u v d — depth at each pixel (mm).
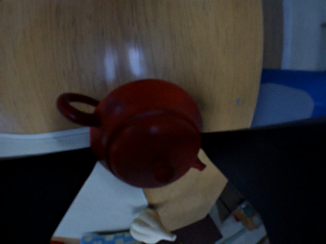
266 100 408
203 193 198
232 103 120
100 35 60
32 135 64
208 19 75
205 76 96
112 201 125
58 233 137
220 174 184
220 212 1152
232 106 122
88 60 64
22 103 54
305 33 696
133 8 58
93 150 56
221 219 1054
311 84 467
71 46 56
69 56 58
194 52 84
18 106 53
